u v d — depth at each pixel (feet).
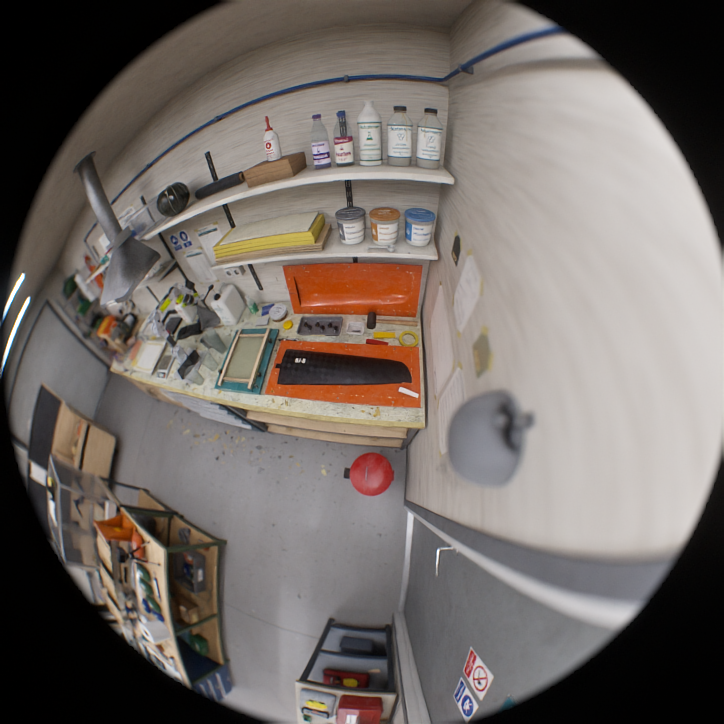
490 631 0.581
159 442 5.593
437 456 2.501
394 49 0.915
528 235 0.832
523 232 0.872
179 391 3.647
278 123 1.805
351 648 1.983
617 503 0.240
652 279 0.202
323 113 1.752
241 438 5.915
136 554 1.449
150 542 1.904
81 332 4.660
